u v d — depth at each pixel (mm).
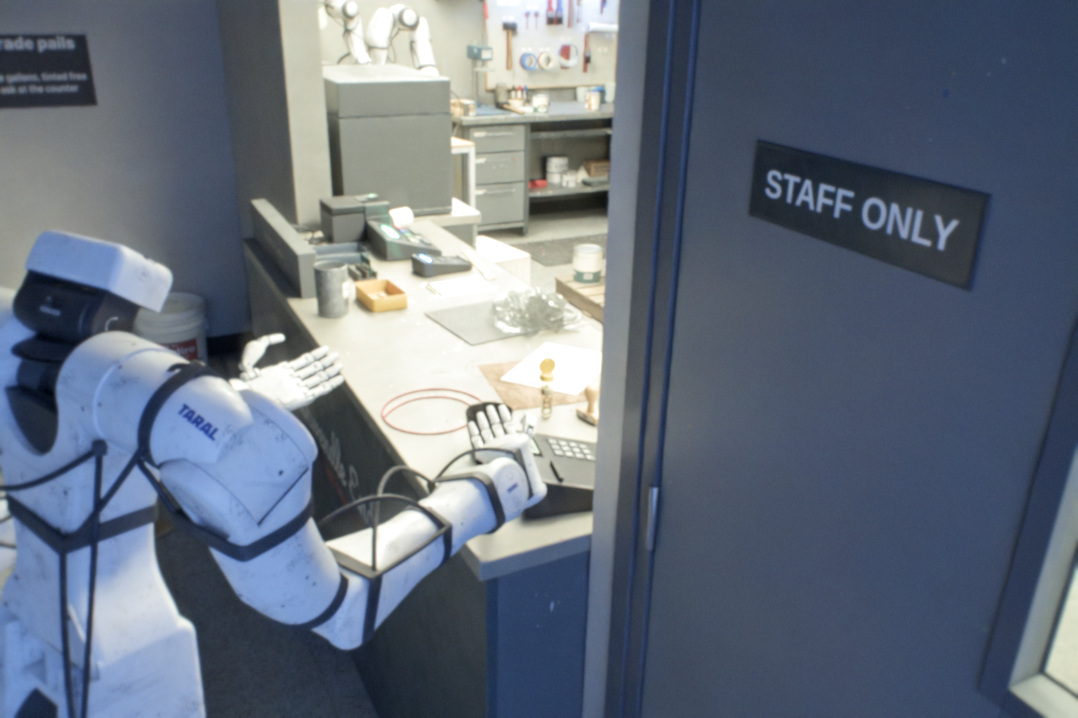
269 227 2678
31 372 892
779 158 898
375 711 2276
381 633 2068
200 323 4004
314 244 2828
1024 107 662
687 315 1089
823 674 967
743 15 917
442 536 1092
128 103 3832
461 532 1123
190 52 3871
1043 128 652
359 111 3120
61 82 3692
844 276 849
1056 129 643
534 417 1425
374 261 2758
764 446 996
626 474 1261
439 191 3362
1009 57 667
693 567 1166
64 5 3604
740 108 943
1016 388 705
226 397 765
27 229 3826
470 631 1468
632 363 1199
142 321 3879
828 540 927
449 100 3255
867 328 833
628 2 1096
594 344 2160
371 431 1851
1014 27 659
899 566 845
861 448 864
